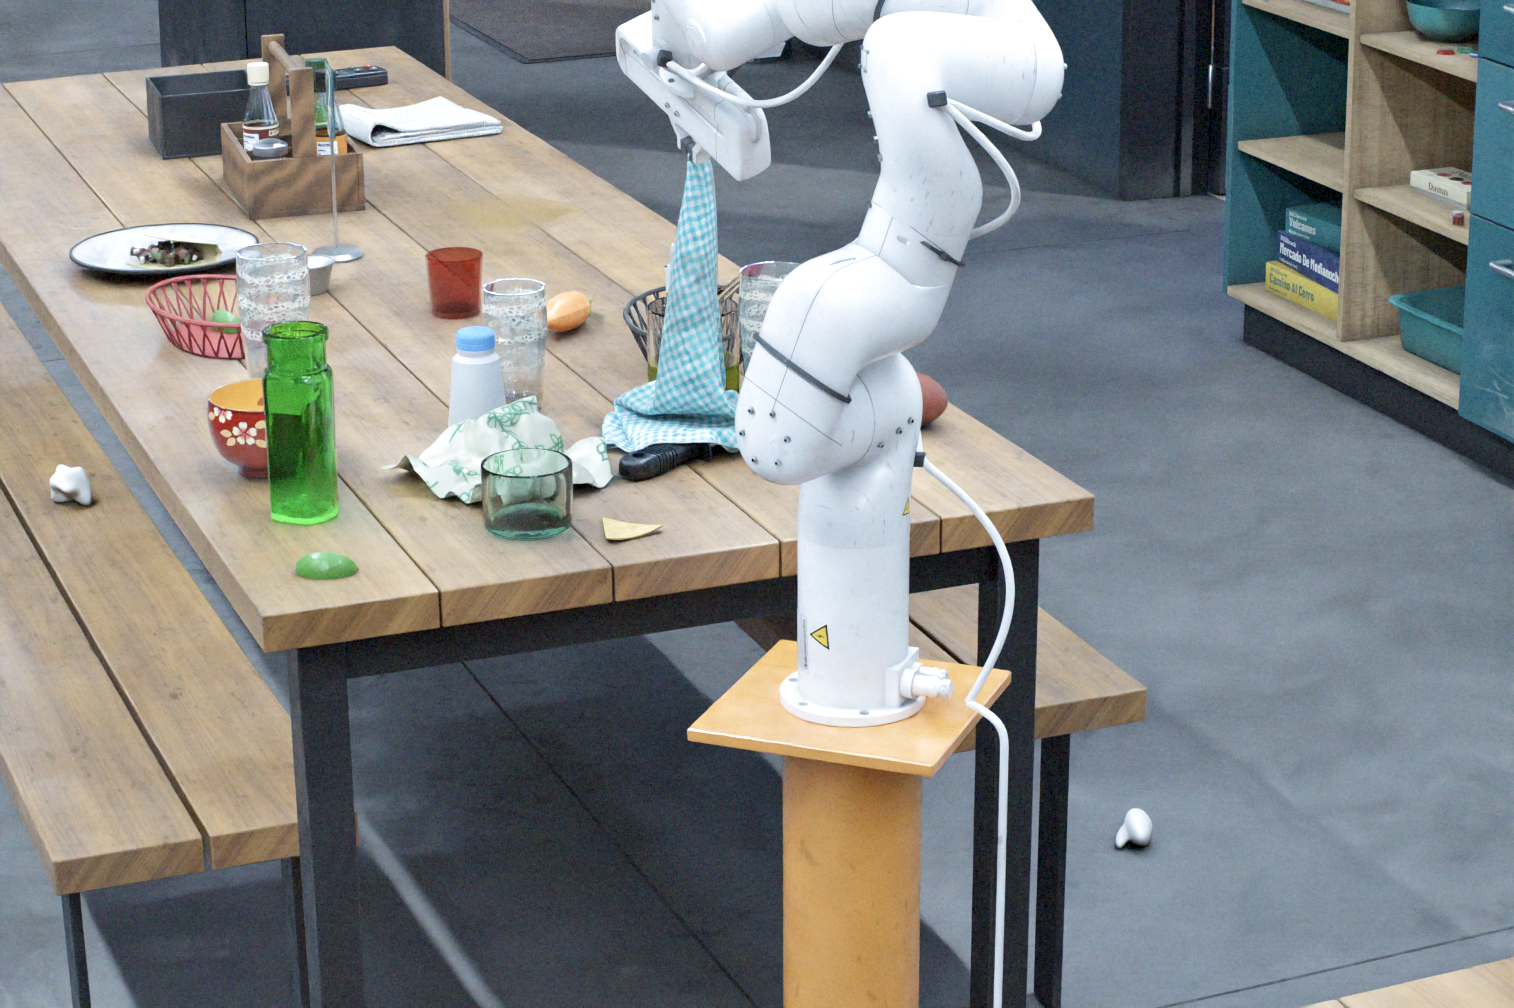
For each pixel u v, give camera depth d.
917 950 2.811
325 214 4.052
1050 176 7.429
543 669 4.585
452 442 3.090
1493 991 2.051
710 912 3.846
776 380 2.557
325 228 3.984
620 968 3.708
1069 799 4.145
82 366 3.460
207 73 4.484
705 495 3.006
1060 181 7.382
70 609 3.613
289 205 4.039
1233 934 3.770
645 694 4.495
